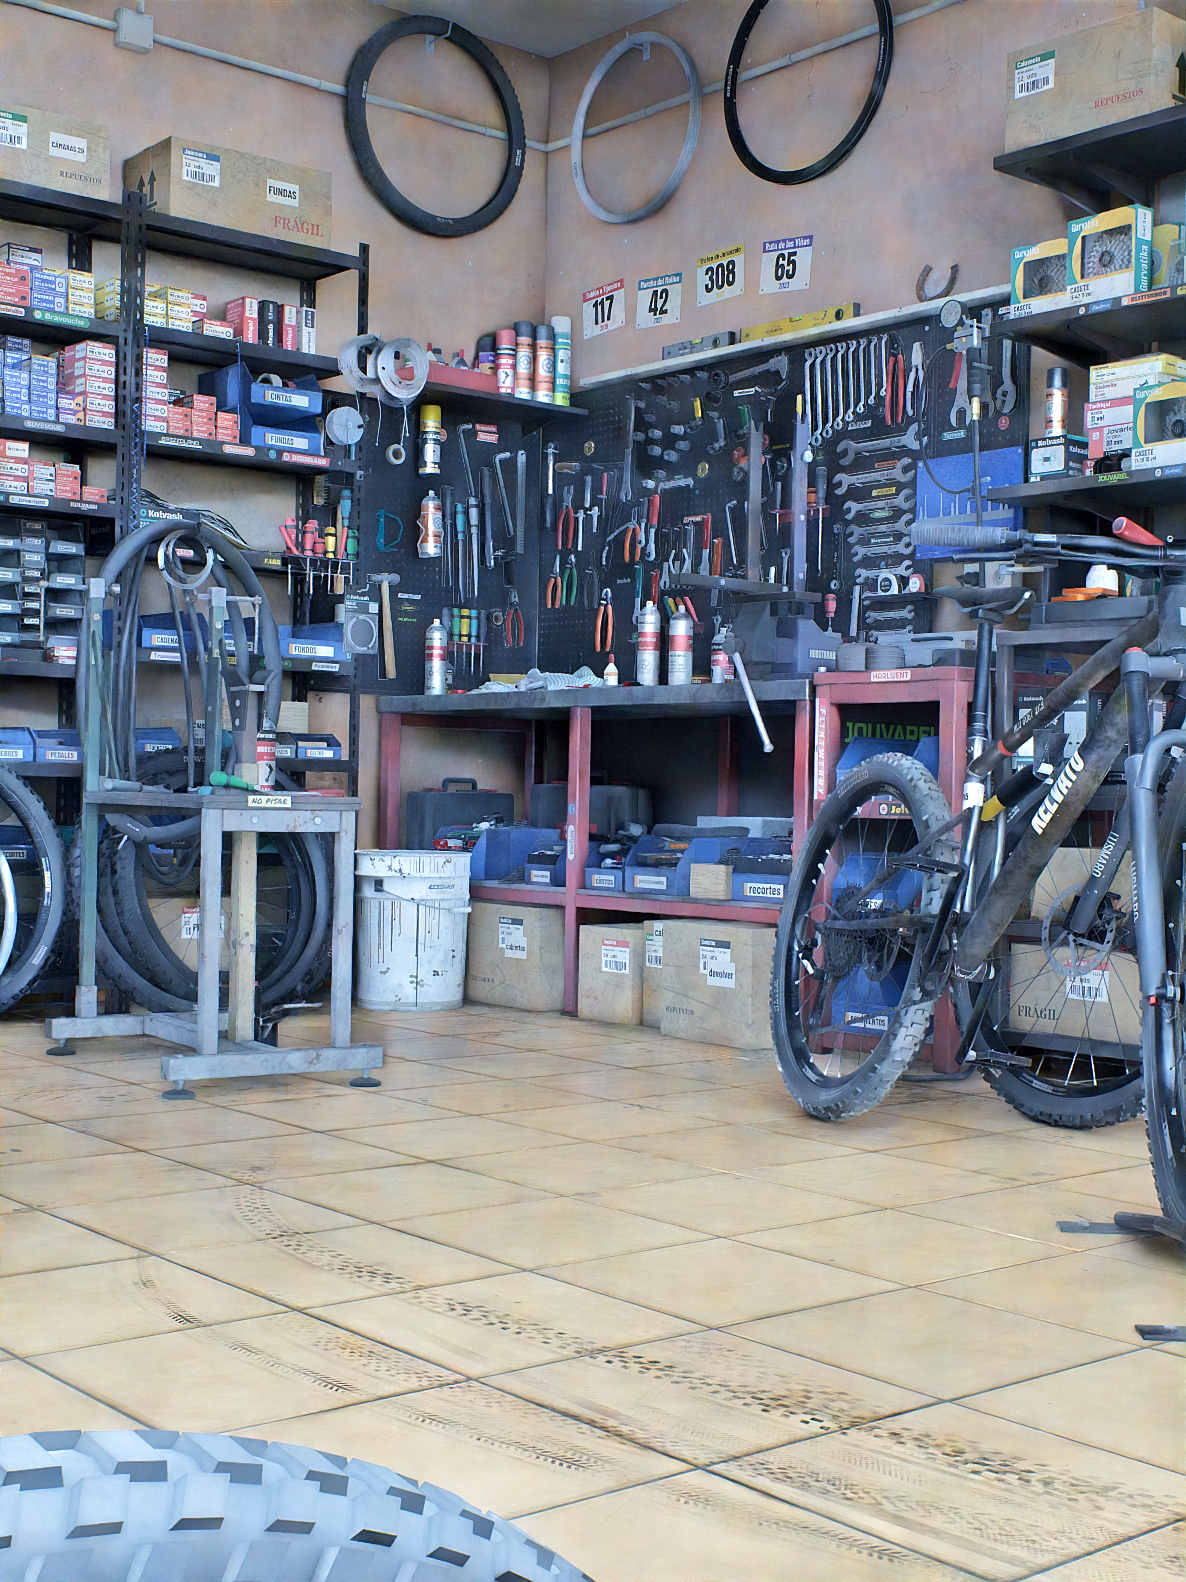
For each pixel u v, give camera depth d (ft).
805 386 18.640
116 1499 1.104
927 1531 5.519
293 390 18.602
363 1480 1.269
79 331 17.721
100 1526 1.088
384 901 18.222
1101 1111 12.093
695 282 19.995
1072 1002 14.425
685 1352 7.241
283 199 18.545
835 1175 10.698
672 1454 6.131
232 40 19.346
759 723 15.680
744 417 19.257
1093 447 15.739
